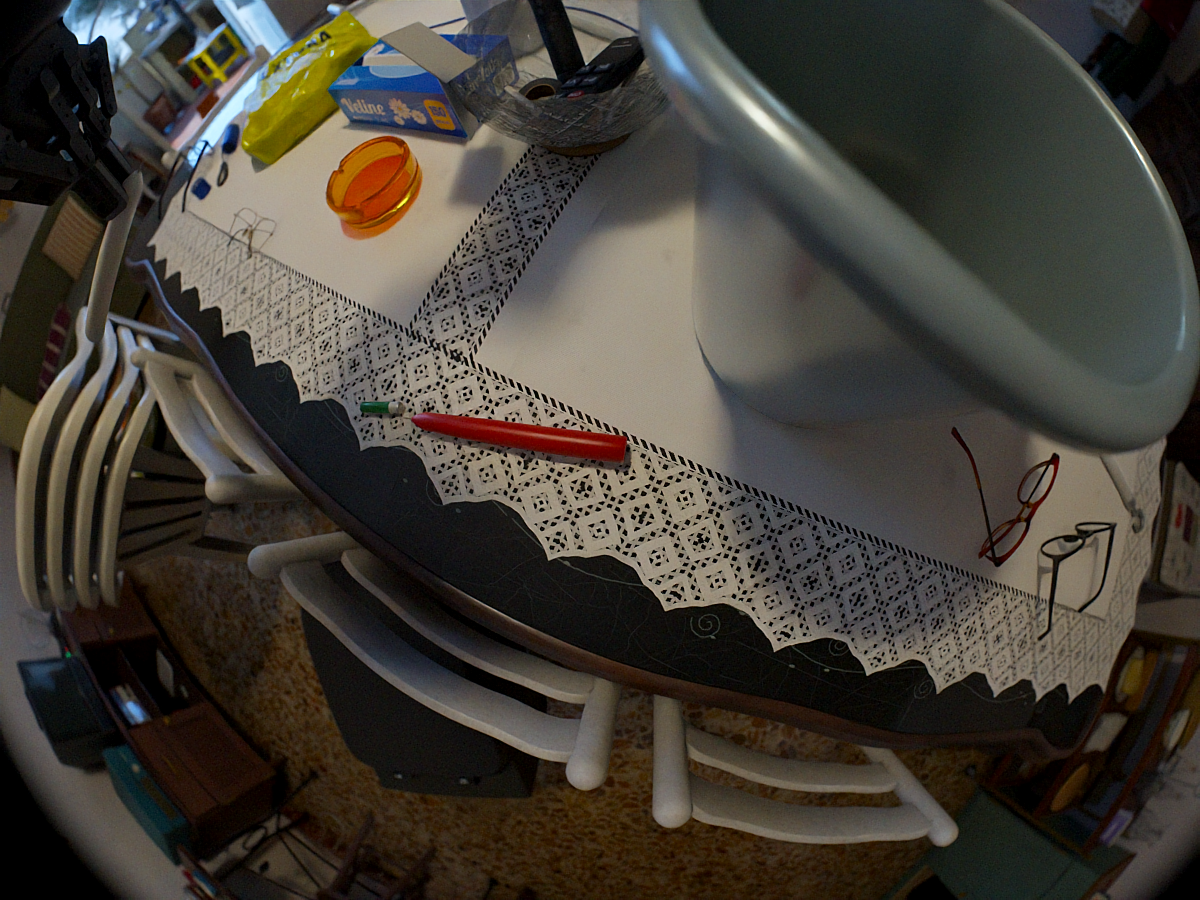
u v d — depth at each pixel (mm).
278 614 978
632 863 768
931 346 70
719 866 753
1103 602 260
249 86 511
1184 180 568
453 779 494
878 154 268
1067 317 153
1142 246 100
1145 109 720
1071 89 114
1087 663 240
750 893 695
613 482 318
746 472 319
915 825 222
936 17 147
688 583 299
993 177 203
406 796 822
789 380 206
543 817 827
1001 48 136
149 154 1230
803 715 266
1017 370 61
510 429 309
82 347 298
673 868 757
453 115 371
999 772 634
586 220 374
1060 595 272
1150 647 469
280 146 413
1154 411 56
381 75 359
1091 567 275
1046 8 963
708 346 299
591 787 232
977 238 239
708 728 918
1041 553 287
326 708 898
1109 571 270
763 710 270
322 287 367
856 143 269
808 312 136
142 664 642
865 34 180
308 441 329
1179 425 618
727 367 282
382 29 503
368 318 356
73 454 241
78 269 867
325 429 331
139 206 1232
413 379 340
